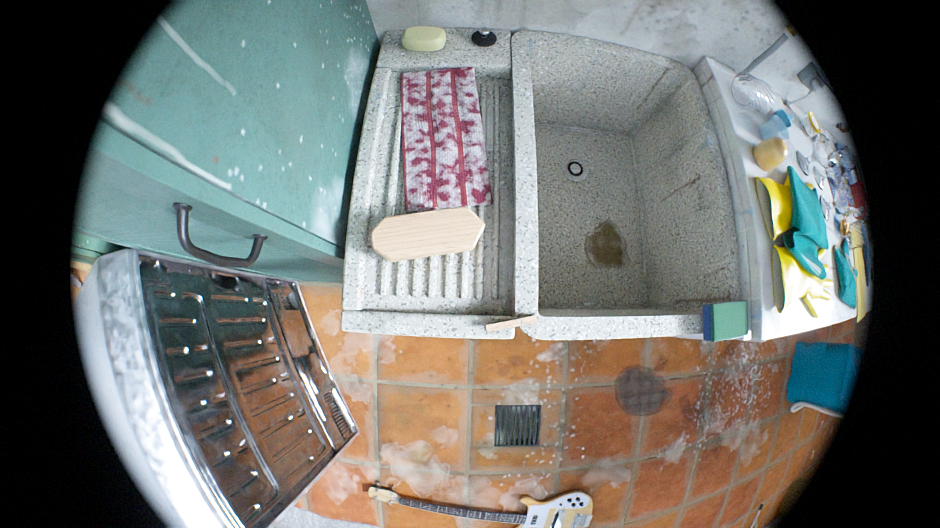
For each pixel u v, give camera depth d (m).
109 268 0.351
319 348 1.176
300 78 0.305
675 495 1.154
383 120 0.504
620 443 1.207
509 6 0.467
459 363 1.258
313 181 0.382
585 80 0.620
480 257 0.486
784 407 1.204
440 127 0.505
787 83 0.421
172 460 0.329
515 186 0.474
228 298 0.771
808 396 0.992
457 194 0.492
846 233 0.394
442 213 0.426
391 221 0.416
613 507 1.156
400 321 0.444
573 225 0.774
